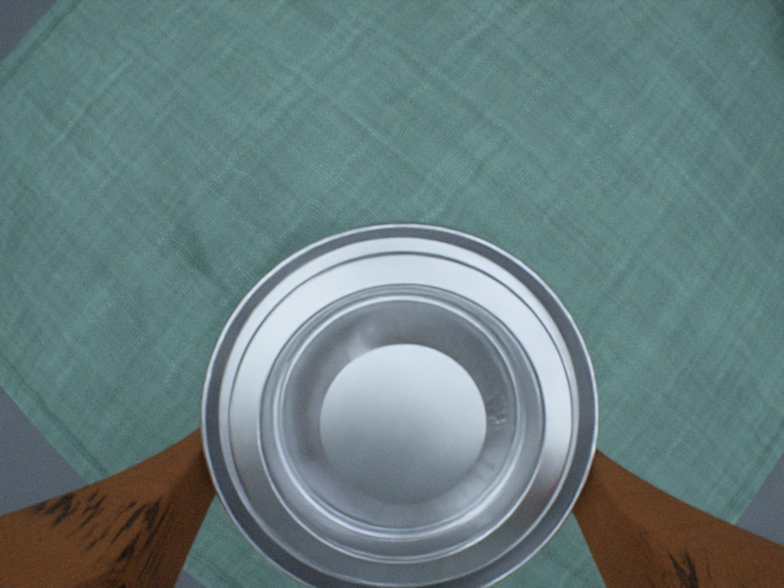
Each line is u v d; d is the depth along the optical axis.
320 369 0.082
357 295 0.079
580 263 0.158
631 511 0.067
